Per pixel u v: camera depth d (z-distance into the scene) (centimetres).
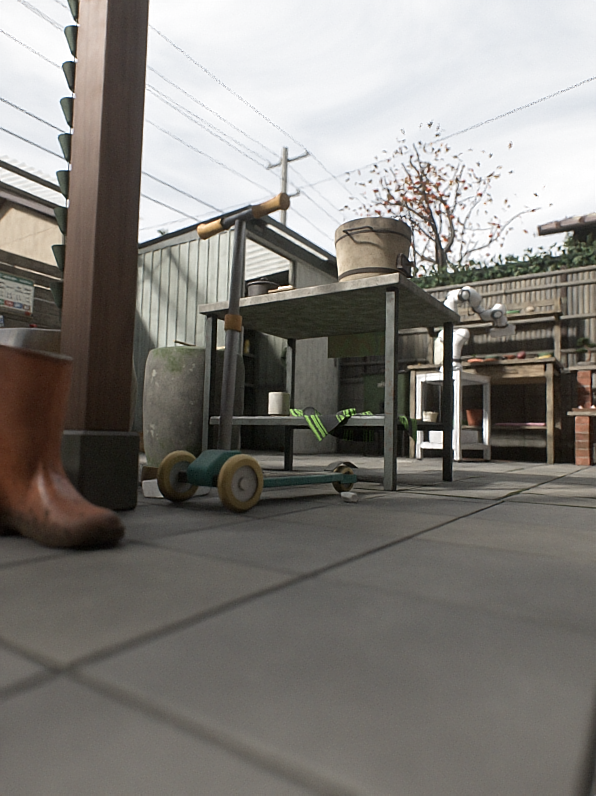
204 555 69.1
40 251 1461.6
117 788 23.2
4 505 77.5
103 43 106.6
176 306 482.0
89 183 105.8
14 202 1602.2
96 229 103.6
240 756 25.7
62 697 31.0
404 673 35.2
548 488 186.9
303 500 131.9
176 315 481.5
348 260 182.4
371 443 576.5
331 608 48.3
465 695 32.3
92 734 27.2
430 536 86.1
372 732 28.0
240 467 107.0
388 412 164.0
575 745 27.3
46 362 77.2
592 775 25.5
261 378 640.4
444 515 111.0
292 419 184.4
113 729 27.8
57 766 24.6
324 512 111.2
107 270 105.3
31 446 76.8
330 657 37.5
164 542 76.3
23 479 76.6
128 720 28.7
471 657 38.1
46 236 1450.2
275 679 33.9
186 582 55.7
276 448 618.0
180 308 480.3
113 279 106.4
